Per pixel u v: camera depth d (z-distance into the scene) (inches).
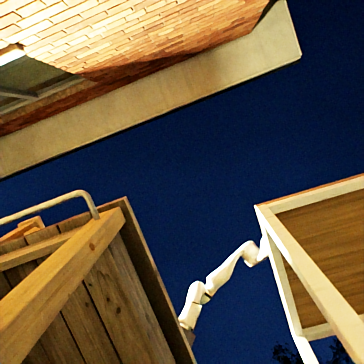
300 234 31.87
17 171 132.09
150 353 29.19
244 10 84.96
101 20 57.55
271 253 31.37
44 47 59.43
